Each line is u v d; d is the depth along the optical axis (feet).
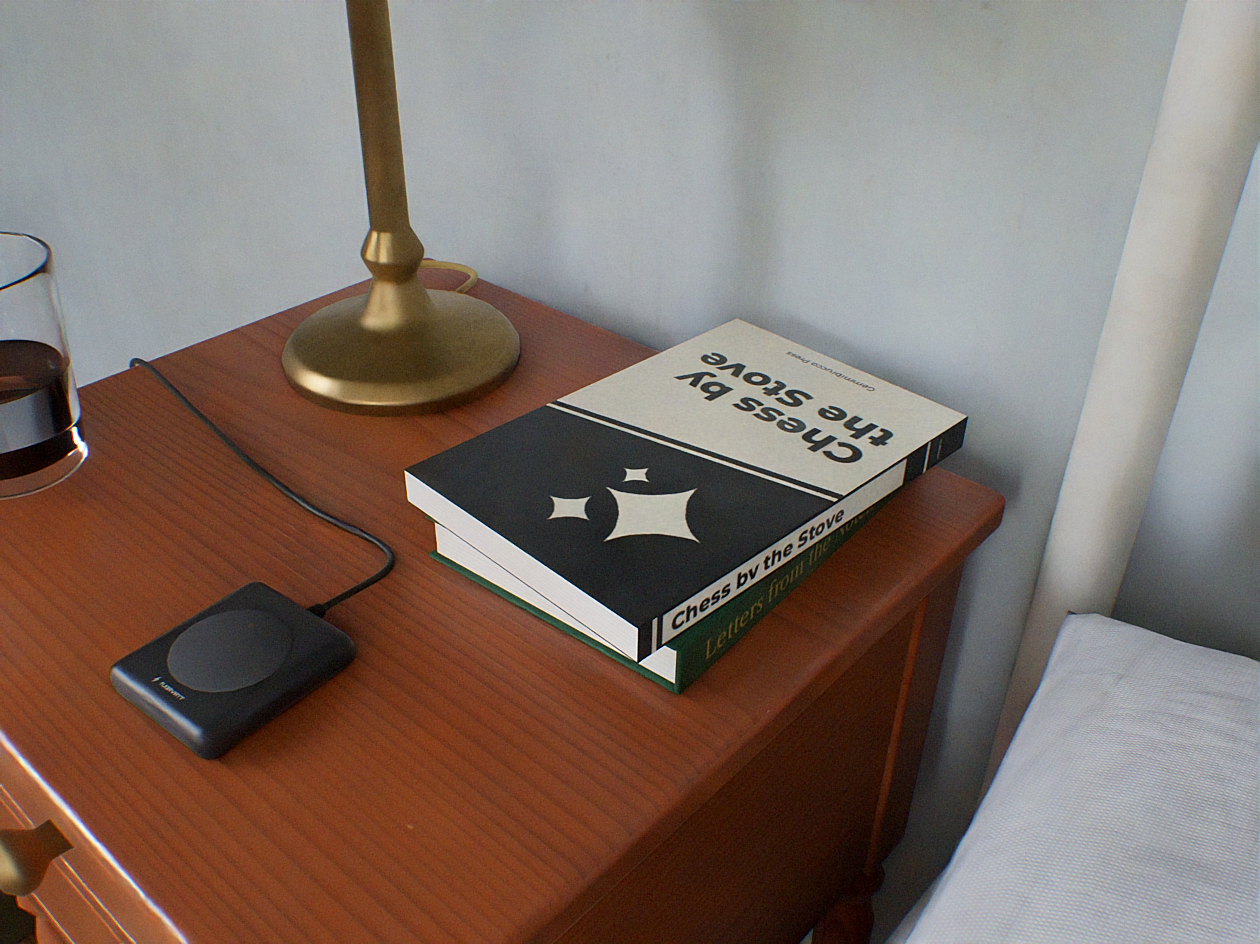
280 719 1.327
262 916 1.109
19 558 1.572
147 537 1.615
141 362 1.999
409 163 2.598
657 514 1.458
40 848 1.433
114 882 1.161
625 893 1.374
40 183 4.069
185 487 1.720
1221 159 1.247
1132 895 0.835
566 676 1.391
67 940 1.950
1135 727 1.017
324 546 1.602
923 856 2.390
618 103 2.110
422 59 2.424
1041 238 1.672
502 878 1.149
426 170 2.567
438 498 1.501
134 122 3.404
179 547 1.597
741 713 1.342
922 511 1.686
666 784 1.252
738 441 1.606
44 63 3.654
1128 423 1.435
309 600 1.505
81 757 1.275
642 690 1.372
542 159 2.304
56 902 1.853
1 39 3.801
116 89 3.397
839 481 1.524
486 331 2.018
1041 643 1.660
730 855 1.586
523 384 1.992
